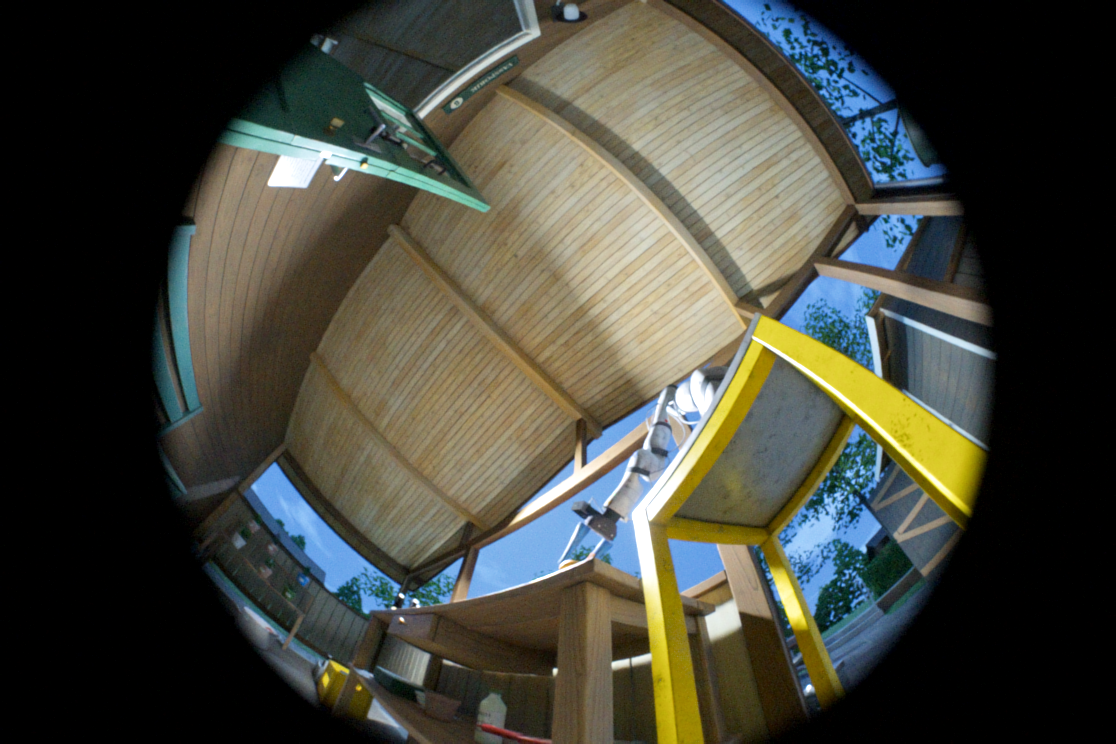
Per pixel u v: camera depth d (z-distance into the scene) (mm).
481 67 893
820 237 1341
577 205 1762
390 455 2280
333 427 2204
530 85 1267
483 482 2558
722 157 1326
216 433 656
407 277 2172
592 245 1888
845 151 804
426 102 947
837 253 1334
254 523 947
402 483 2422
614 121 1372
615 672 507
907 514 1148
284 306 1174
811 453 369
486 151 1629
